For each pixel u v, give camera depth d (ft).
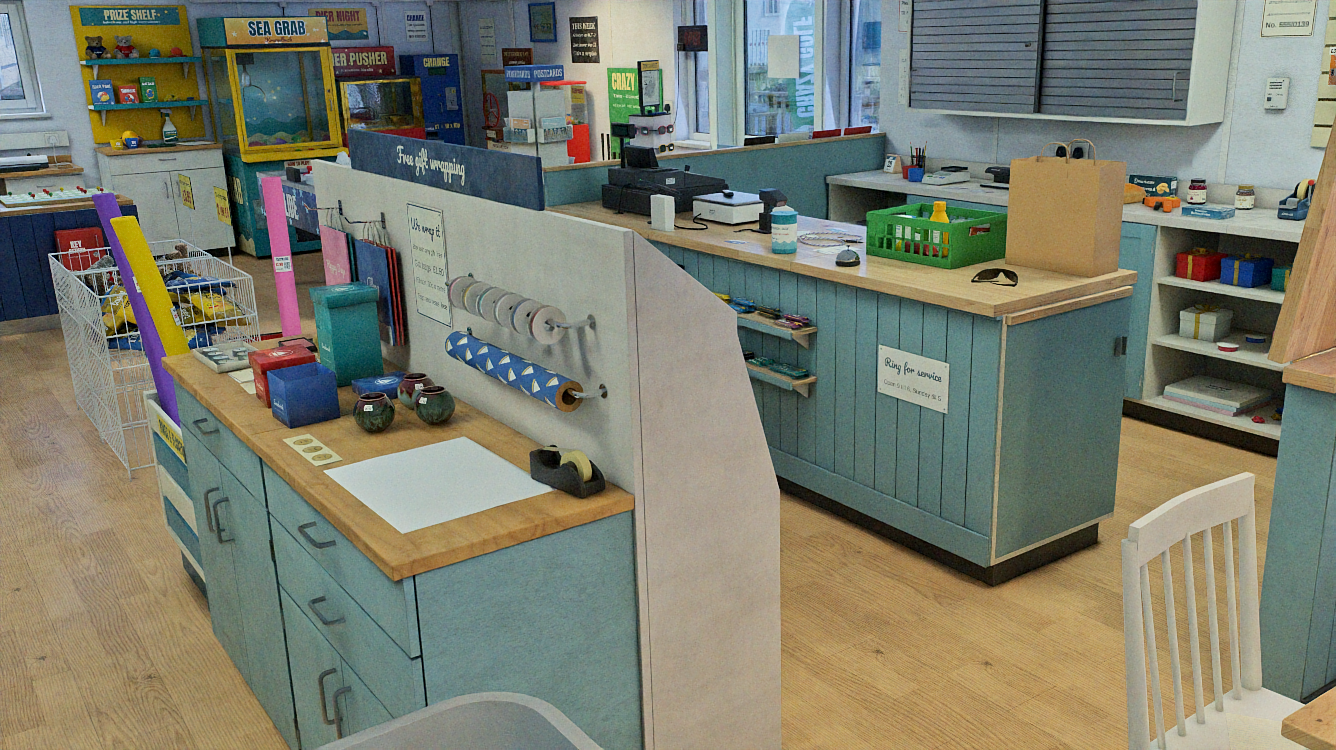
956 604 11.608
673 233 15.161
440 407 8.122
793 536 13.241
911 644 10.892
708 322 6.916
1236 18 15.863
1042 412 11.676
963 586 11.970
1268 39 15.580
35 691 10.617
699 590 7.345
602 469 7.147
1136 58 16.413
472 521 6.579
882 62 21.263
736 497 7.355
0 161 28.144
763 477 7.452
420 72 33.595
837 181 20.575
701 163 19.282
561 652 6.860
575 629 6.883
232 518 9.335
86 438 17.283
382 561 6.175
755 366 13.810
